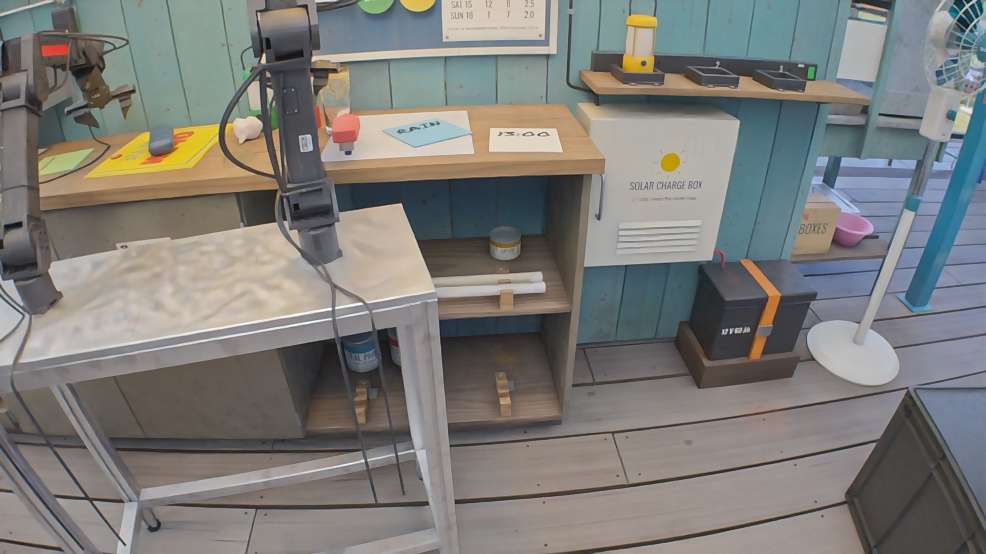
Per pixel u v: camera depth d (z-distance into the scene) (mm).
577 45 1342
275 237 932
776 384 1719
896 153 1744
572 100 1420
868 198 3022
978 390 1065
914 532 993
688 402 1670
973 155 1666
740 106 1461
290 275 827
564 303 1328
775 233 1705
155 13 1183
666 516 1325
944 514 903
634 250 1503
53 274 834
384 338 1788
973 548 788
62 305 754
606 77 1299
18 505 1248
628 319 1838
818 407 1620
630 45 1226
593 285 1749
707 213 1462
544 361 1697
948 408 1029
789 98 1260
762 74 1302
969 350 1804
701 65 1360
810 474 1401
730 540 1250
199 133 1267
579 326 1834
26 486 742
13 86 697
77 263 865
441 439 961
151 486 1368
